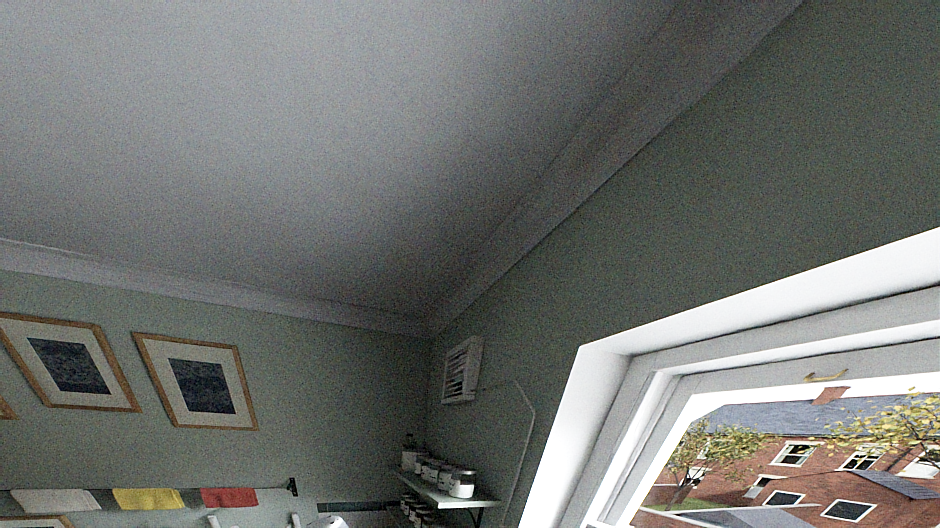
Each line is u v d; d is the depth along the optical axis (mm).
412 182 478
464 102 358
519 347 627
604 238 418
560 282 503
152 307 870
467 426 912
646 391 499
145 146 440
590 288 448
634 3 270
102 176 499
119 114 395
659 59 304
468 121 380
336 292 882
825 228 236
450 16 285
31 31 314
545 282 536
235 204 547
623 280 398
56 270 776
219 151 441
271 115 386
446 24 291
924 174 196
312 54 320
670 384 515
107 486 1108
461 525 1038
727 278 296
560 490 663
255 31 304
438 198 507
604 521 684
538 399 585
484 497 782
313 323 1002
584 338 467
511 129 387
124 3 288
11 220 629
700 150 307
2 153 465
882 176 211
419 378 1206
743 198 279
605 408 566
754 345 367
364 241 635
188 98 371
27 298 793
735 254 289
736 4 258
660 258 352
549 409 558
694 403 506
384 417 1258
